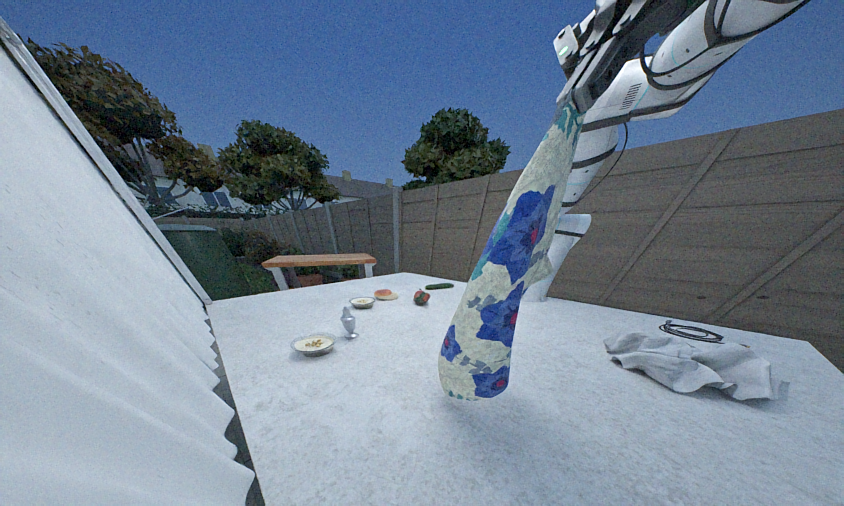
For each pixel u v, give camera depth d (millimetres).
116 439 138
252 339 630
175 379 268
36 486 82
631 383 435
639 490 256
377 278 1456
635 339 502
